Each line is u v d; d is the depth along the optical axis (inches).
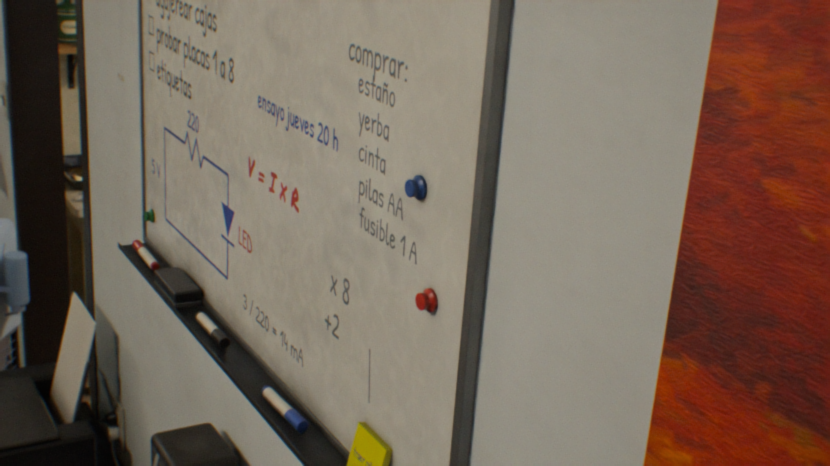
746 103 28.11
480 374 44.22
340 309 54.34
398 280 48.51
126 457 101.68
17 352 124.58
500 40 39.52
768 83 27.40
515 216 40.72
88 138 100.45
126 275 93.78
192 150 72.25
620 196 35.30
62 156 139.31
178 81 73.20
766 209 27.93
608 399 37.06
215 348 66.96
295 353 60.29
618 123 34.97
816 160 26.37
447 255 44.48
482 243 42.25
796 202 27.05
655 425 32.70
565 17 36.74
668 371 31.91
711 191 29.56
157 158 79.67
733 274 29.20
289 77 56.64
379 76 47.89
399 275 48.38
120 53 87.24
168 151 77.06
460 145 42.63
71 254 171.03
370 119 49.12
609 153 35.54
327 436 57.29
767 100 27.49
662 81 32.98
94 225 102.36
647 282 34.62
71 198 149.67
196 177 72.15
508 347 42.16
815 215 26.58
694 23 31.54
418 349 47.60
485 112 40.54
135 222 89.13
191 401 80.86
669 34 32.48
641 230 34.59
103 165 96.55
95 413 111.07
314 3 52.93
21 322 147.70
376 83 48.21
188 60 70.84
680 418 31.69
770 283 28.09
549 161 38.46
